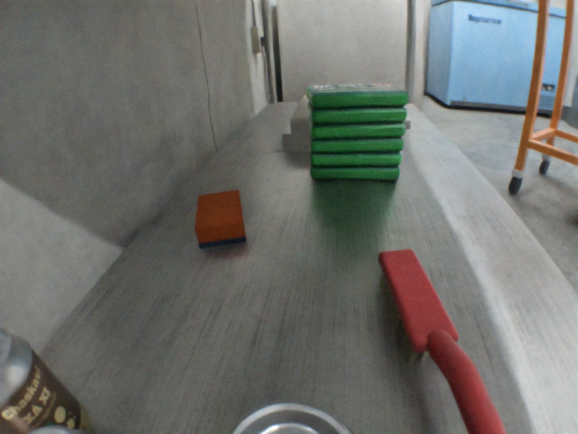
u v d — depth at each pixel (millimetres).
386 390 235
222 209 450
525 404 199
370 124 531
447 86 2079
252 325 308
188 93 745
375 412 219
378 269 371
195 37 750
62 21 336
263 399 236
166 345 285
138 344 285
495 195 513
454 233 423
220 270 385
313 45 1351
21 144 305
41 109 330
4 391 127
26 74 297
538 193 975
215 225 415
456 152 708
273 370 261
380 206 502
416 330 235
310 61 1390
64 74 360
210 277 374
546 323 266
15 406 130
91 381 243
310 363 265
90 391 233
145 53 548
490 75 1964
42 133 337
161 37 596
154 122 608
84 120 413
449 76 2033
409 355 251
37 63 311
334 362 264
